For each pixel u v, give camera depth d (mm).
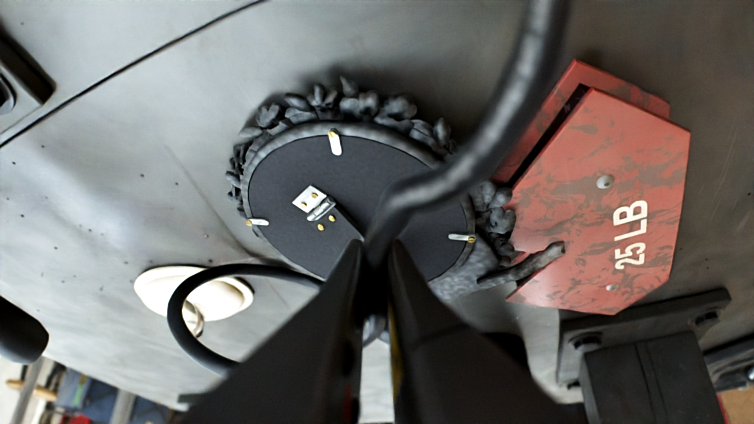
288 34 102
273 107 115
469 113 121
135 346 301
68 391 2425
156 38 101
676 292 215
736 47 95
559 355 283
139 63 107
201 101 119
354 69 110
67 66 106
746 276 202
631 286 175
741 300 228
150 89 114
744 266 192
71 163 139
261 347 57
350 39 103
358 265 85
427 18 98
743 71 101
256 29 100
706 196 147
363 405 425
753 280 206
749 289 215
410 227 134
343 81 105
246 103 119
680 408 215
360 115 110
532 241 147
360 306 78
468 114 122
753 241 173
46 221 169
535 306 226
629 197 126
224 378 50
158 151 135
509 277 142
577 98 109
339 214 128
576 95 109
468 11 96
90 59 105
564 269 163
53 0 90
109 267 201
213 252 186
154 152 135
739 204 150
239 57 107
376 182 121
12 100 104
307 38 103
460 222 127
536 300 185
